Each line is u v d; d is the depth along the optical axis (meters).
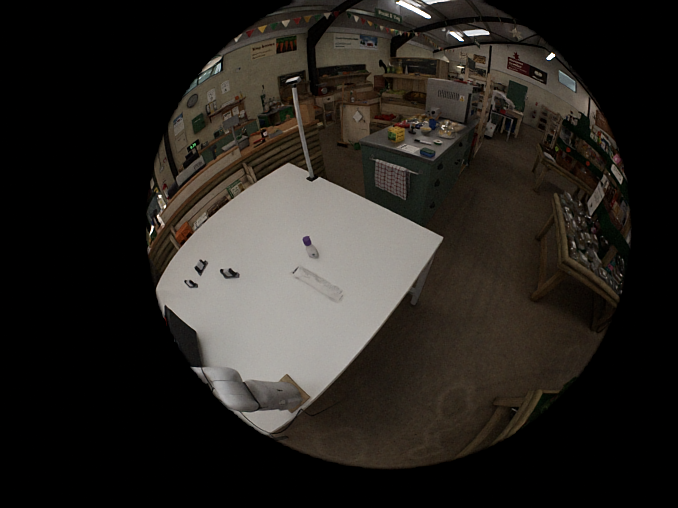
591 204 0.986
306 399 0.353
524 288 1.432
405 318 1.323
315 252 0.710
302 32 2.399
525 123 7.180
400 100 2.590
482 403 0.785
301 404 0.336
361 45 4.106
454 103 1.785
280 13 1.073
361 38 3.895
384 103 2.752
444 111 1.922
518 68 5.313
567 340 0.942
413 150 1.282
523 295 1.384
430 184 1.412
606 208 0.713
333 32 3.079
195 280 0.576
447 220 2.046
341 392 0.909
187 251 0.689
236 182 1.253
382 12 1.826
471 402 0.812
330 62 3.784
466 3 1.730
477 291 1.458
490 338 1.160
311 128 1.868
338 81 4.414
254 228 0.840
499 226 1.991
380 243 0.793
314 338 0.514
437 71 2.145
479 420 0.672
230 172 1.276
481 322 1.263
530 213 2.173
